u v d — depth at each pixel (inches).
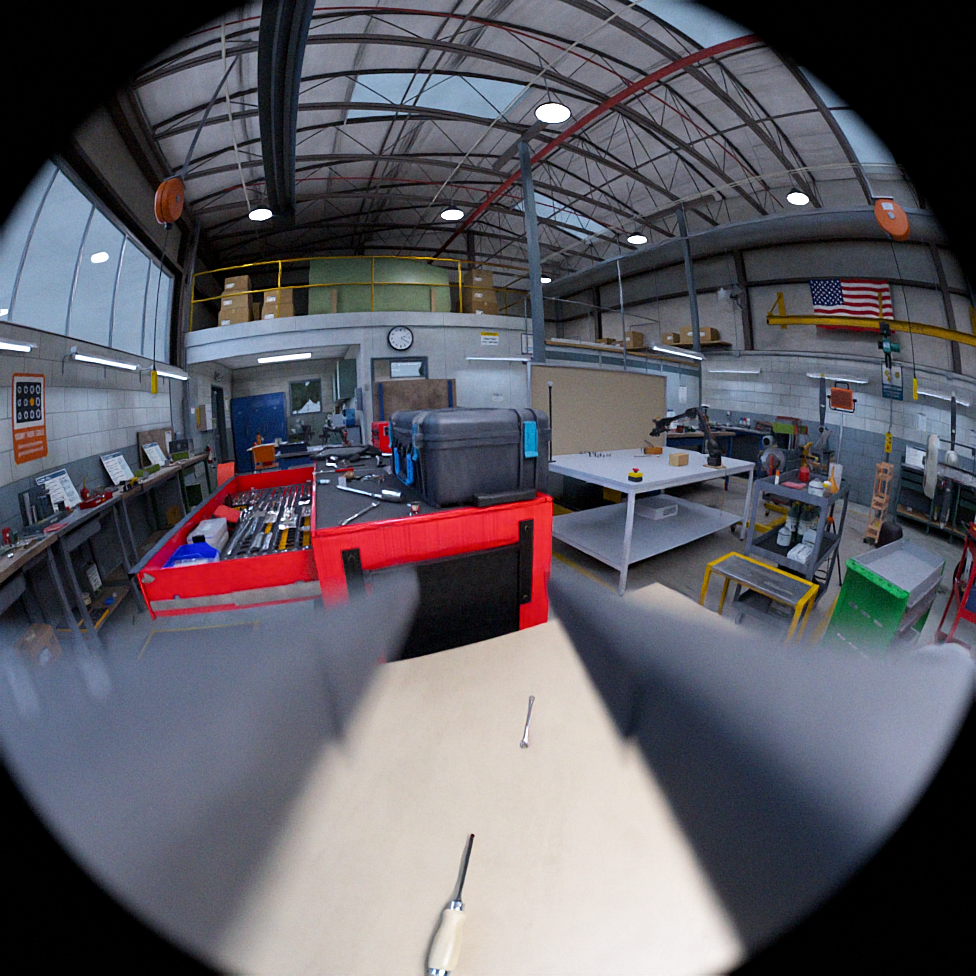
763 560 101.80
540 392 122.90
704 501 174.44
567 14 45.52
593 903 8.80
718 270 222.45
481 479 36.12
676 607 2.00
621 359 173.08
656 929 6.03
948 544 66.13
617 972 3.99
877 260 88.23
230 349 184.26
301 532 47.55
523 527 36.94
